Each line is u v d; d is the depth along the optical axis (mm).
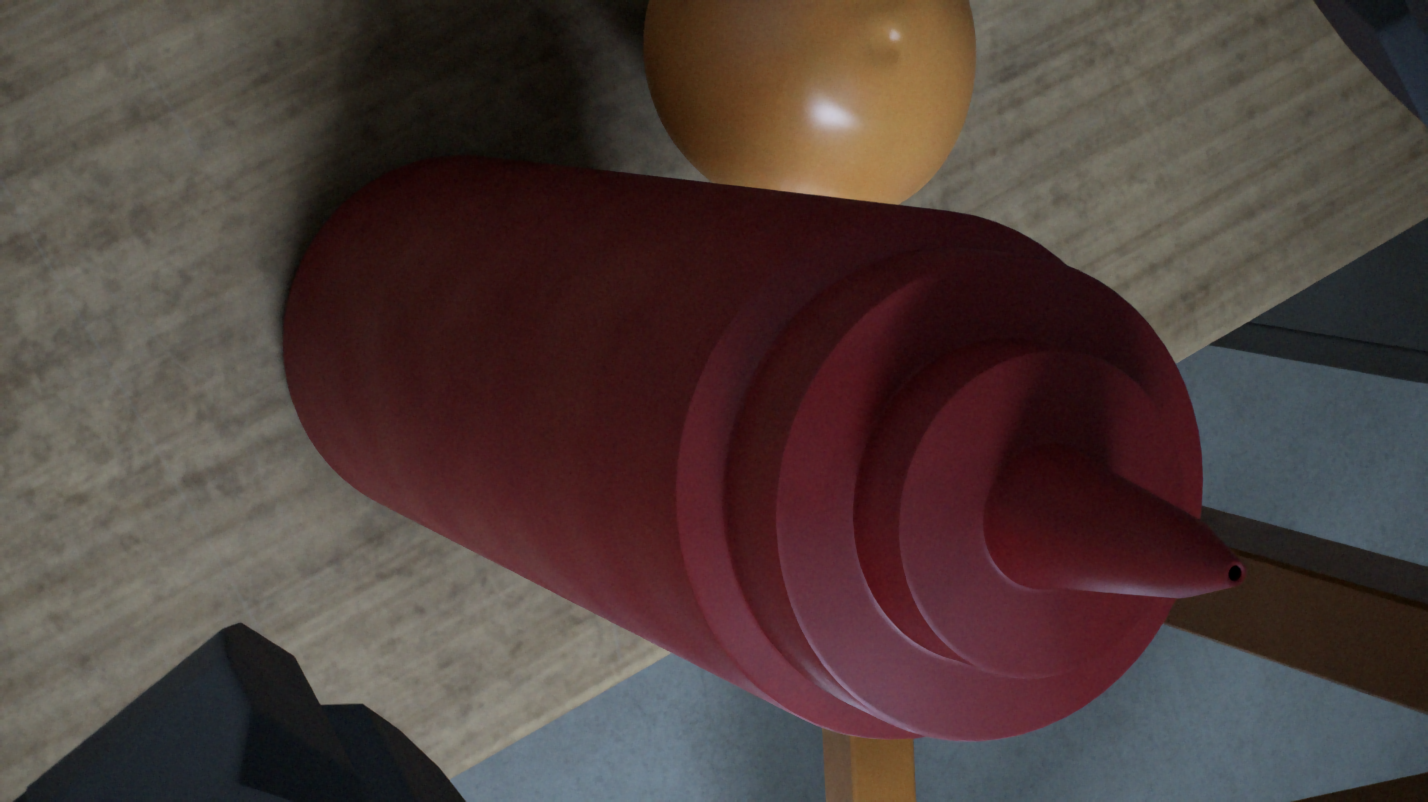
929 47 402
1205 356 1538
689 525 283
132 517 415
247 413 421
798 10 395
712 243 303
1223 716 1571
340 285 396
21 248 404
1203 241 484
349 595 430
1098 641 274
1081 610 273
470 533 362
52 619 412
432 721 438
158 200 412
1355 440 1585
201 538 420
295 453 424
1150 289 481
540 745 1407
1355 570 901
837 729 293
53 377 408
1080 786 1538
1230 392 1548
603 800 1425
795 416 269
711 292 291
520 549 340
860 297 275
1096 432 272
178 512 418
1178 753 1561
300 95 418
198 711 98
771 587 274
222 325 418
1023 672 271
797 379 272
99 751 99
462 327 347
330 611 429
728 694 1446
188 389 417
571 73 435
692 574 284
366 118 423
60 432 410
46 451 409
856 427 272
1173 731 1558
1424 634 851
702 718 1441
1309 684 1592
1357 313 926
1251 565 934
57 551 411
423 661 436
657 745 1433
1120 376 272
